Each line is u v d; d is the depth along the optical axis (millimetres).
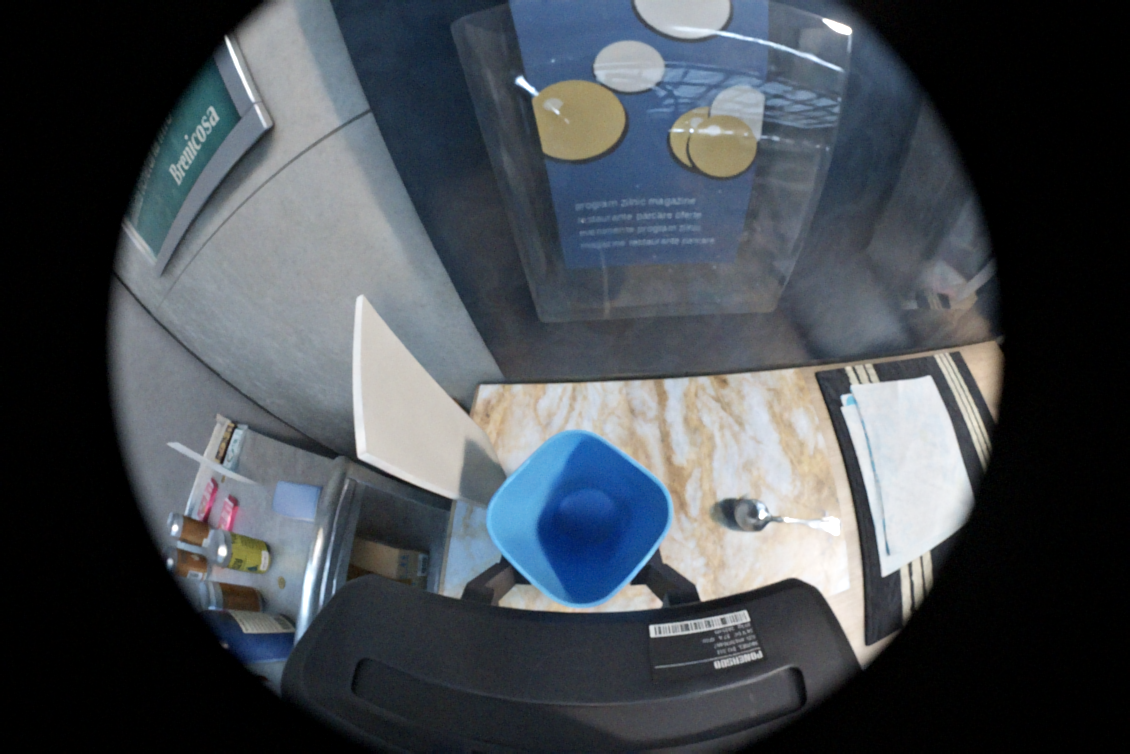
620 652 58
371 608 68
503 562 112
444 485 125
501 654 59
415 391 158
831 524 164
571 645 63
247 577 234
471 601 82
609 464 131
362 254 202
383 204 167
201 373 492
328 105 105
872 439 190
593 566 126
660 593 98
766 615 57
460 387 369
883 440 183
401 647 55
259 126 96
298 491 330
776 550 171
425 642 59
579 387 321
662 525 95
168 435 339
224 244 179
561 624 72
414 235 189
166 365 364
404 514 627
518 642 64
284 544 286
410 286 230
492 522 103
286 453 405
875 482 164
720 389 285
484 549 226
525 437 295
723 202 118
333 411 551
